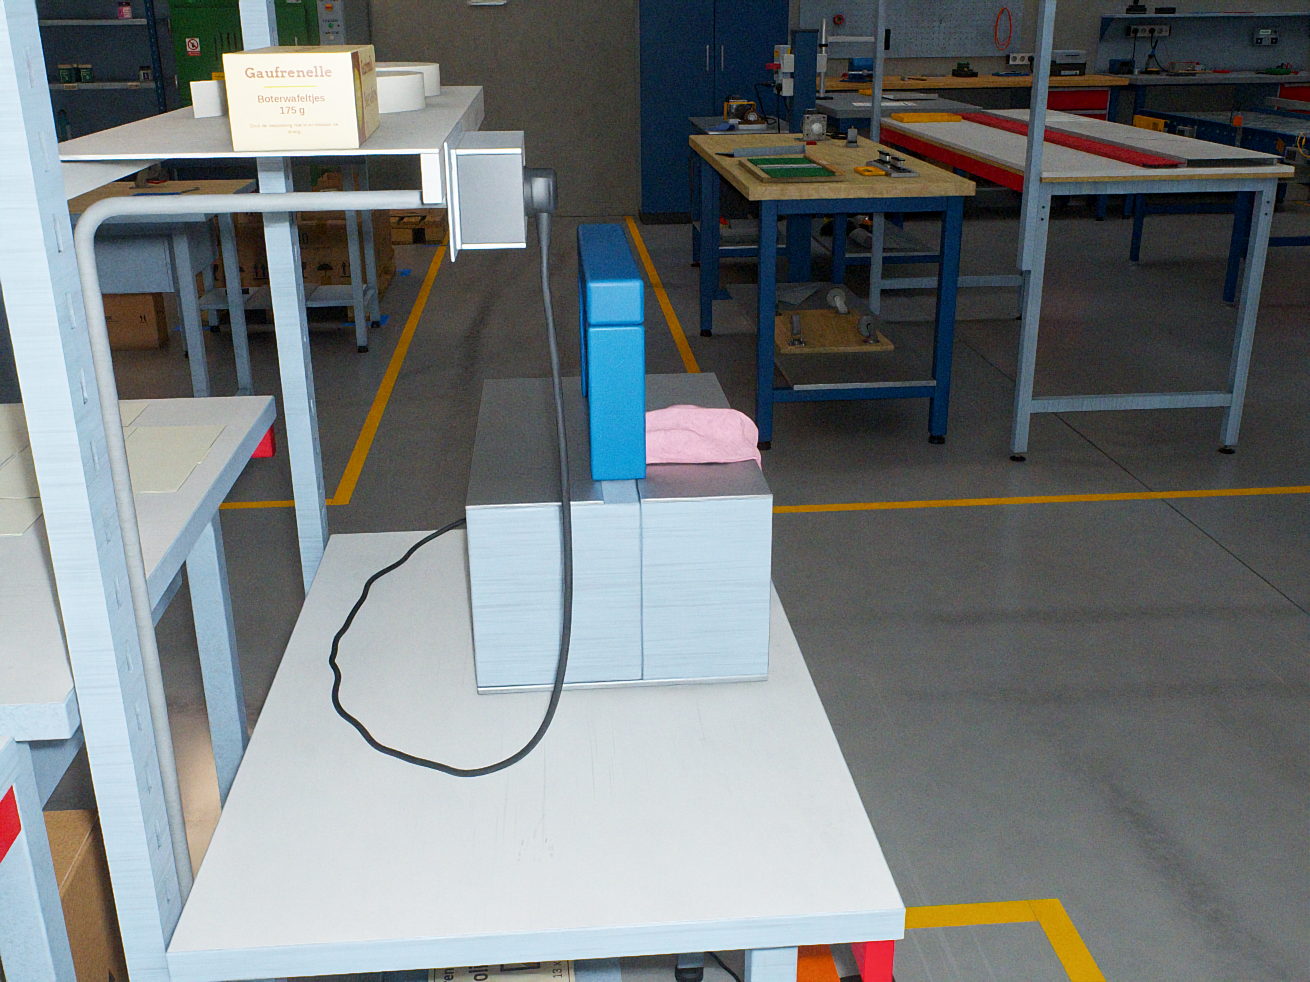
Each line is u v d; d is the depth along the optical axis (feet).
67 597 2.909
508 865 3.554
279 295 5.251
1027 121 16.868
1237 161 13.162
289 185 5.192
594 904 3.396
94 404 2.895
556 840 3.658
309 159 17.033
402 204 3.243
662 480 4.348
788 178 13.227
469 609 5.068
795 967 3.692
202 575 5.413
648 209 28.319
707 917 3.343
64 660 3.291
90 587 2.905
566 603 3.562
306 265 19.953
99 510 2.902
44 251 2.647
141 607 3.558
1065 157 13.658
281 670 4.616
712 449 4.562
